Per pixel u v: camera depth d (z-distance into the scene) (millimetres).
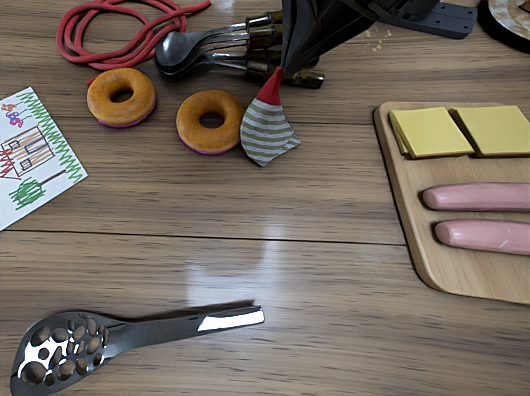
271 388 224
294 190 303
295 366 230
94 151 329
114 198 301
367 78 378
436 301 253
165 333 219
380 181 307
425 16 408
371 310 249
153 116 352
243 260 269
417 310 249
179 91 371
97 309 251
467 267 251
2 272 267
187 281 261
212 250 274
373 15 166
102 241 279
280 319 246
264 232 282
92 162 322
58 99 367
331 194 300
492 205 256
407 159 302
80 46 401
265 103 244
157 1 449
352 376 228
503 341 241
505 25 391
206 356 234
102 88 333
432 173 293
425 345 238
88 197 302
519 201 254
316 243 276
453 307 251
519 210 260
